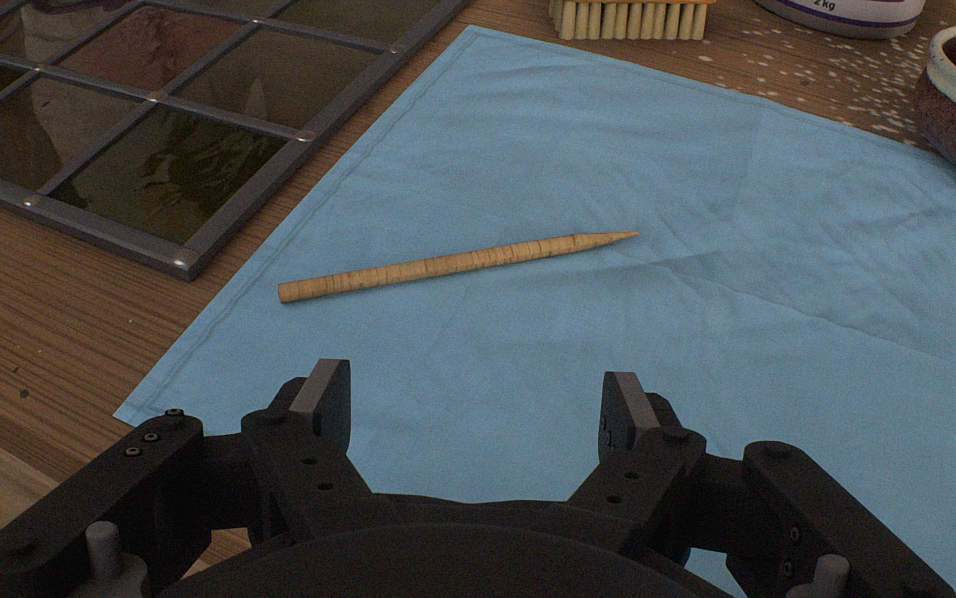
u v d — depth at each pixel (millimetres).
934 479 299
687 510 154
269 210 395
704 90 484
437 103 462
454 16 539
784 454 149
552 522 110
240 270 365
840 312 359
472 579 64
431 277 365
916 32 571
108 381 320
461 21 534
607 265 374
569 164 426
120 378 321
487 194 406
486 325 347
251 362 329
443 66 491
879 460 305
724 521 152
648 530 119
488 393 323
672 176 423
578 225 392
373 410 315
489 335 344
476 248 379
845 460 305
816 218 405
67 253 371
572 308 356
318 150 430
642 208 404
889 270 380
